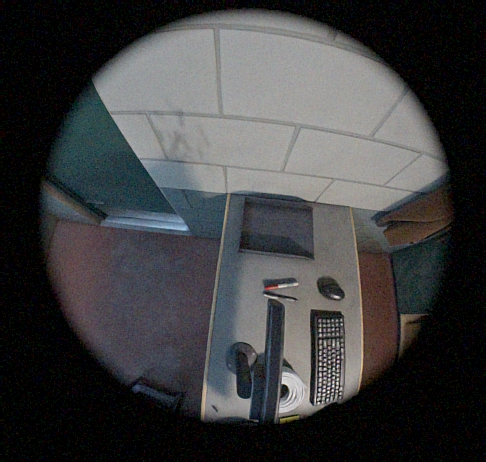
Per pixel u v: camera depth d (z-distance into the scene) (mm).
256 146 599
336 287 725
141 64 363
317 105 440
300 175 723
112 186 1169
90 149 817
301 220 861
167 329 1422
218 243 1728
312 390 599
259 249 796
